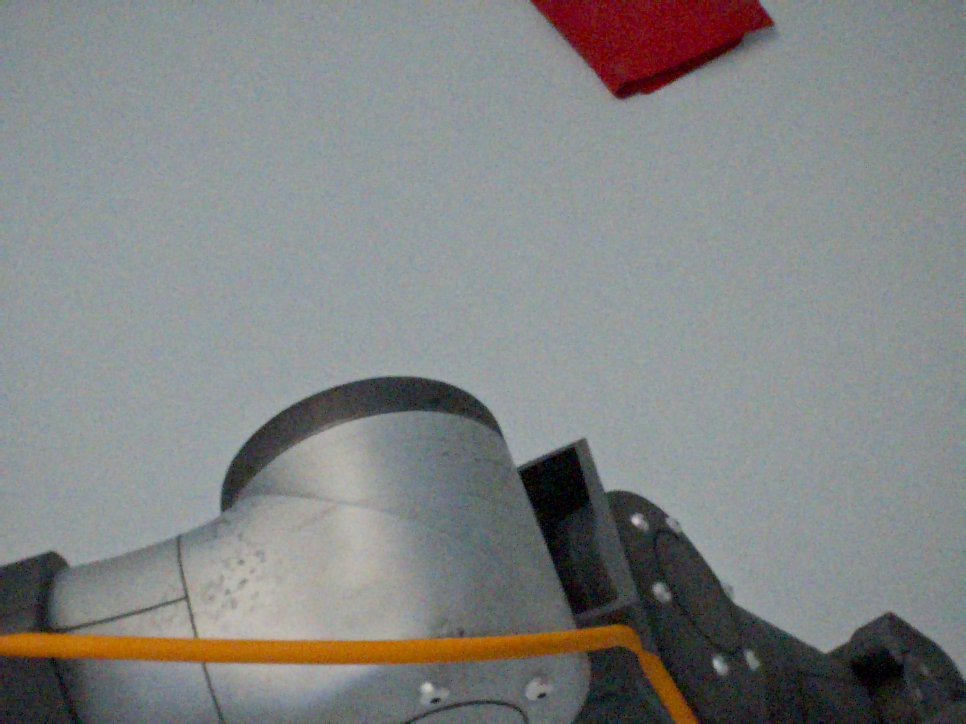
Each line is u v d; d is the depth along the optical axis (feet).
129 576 0.958
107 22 3.061
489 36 2.954
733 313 2.483
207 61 2.965
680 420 2.358
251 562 0.950
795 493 2.261
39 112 2.905
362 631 0.899
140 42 3.014
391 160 2.759
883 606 2.136
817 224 2.591
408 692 0.902
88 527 2.309
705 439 2.332
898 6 2.927
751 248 2.568
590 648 0.940
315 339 2.509
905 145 2.694
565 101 2.824
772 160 2.693
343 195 2.712
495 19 2.984
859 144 2.703
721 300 2.502
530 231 2.627
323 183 2.734
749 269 2.539
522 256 2.592
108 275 2.630
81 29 3.052
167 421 2.424
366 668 0.890
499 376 2.435
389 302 2.548
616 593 1.087
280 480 0.991
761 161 2.693
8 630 0.890
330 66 2.931
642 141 2.745
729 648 1.141
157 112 2.882
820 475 2.278
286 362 2.483
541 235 2.619
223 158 2.792
